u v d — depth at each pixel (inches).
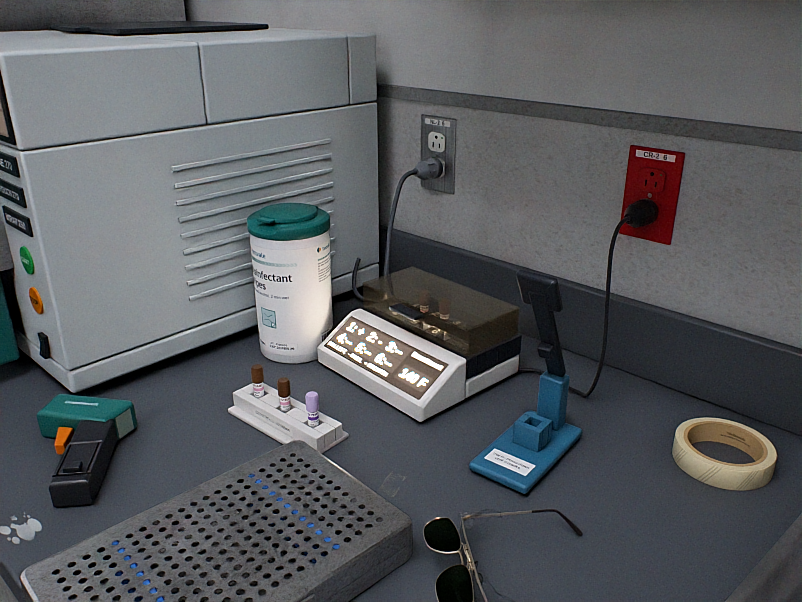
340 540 23.81
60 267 32.06
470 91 40.27
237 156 37.06
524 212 40.07
